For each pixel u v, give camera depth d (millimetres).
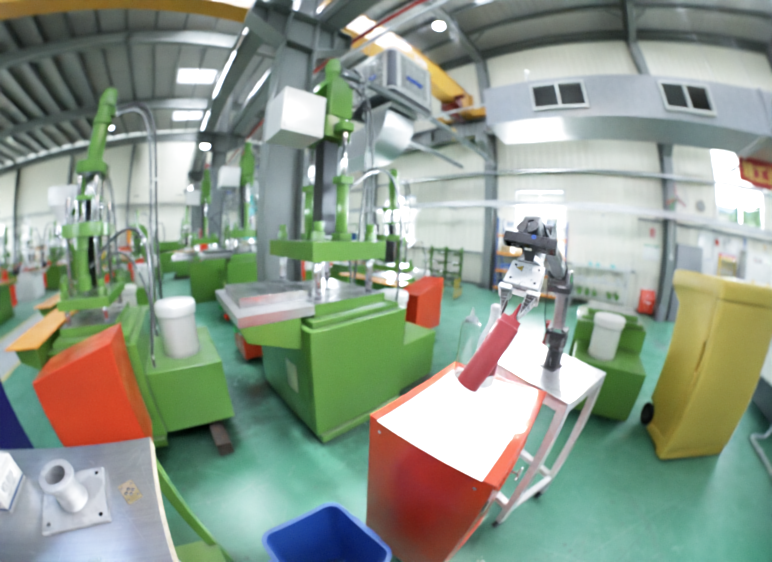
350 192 11575
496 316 718
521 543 575
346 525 563
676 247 2810
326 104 1536
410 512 538
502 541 623
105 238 9562
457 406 655
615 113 1300
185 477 886
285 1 1795
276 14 1966
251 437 1382
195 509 703
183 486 818
